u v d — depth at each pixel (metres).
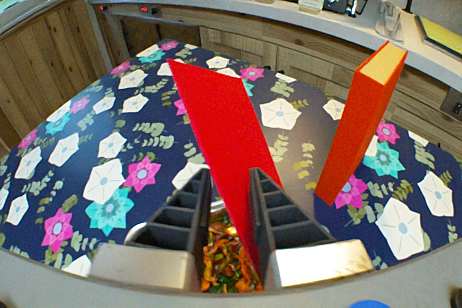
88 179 0.362
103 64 1.861
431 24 0.632
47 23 1.229
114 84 0.590
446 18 0.715
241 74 0.583
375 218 0.299
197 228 0.064
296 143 0.411
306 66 0.749
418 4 0.783
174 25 1.044
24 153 0.409
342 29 0.563
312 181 0.353
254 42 0.826
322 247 0.050
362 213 0.307
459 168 0.342
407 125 0.617
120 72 0.639
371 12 0.690
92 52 1.709
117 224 0.305
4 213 0.290
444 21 0.731
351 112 0.219
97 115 0.493
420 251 0.250
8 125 1.106
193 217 0.066
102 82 0.607
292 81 0.556
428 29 0.567
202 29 0.948
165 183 0.358
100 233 0.292
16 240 0.258
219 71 0.599
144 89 0.558
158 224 0.062
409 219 0.288
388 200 0.317
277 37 0.752
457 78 0.403
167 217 0.072
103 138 0.436
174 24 1.040
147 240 0.061
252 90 0.531
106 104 0.523
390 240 0.271
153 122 0.464
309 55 0.718
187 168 0.379
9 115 1.169
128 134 0.442
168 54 0.697
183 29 1.095
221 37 0.911
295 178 0.359
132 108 0.503
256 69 0.600
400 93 0.576
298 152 0.396
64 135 0.449
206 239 0.073
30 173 0.367
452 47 0.474
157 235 0.063
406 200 0.312
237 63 0.627
